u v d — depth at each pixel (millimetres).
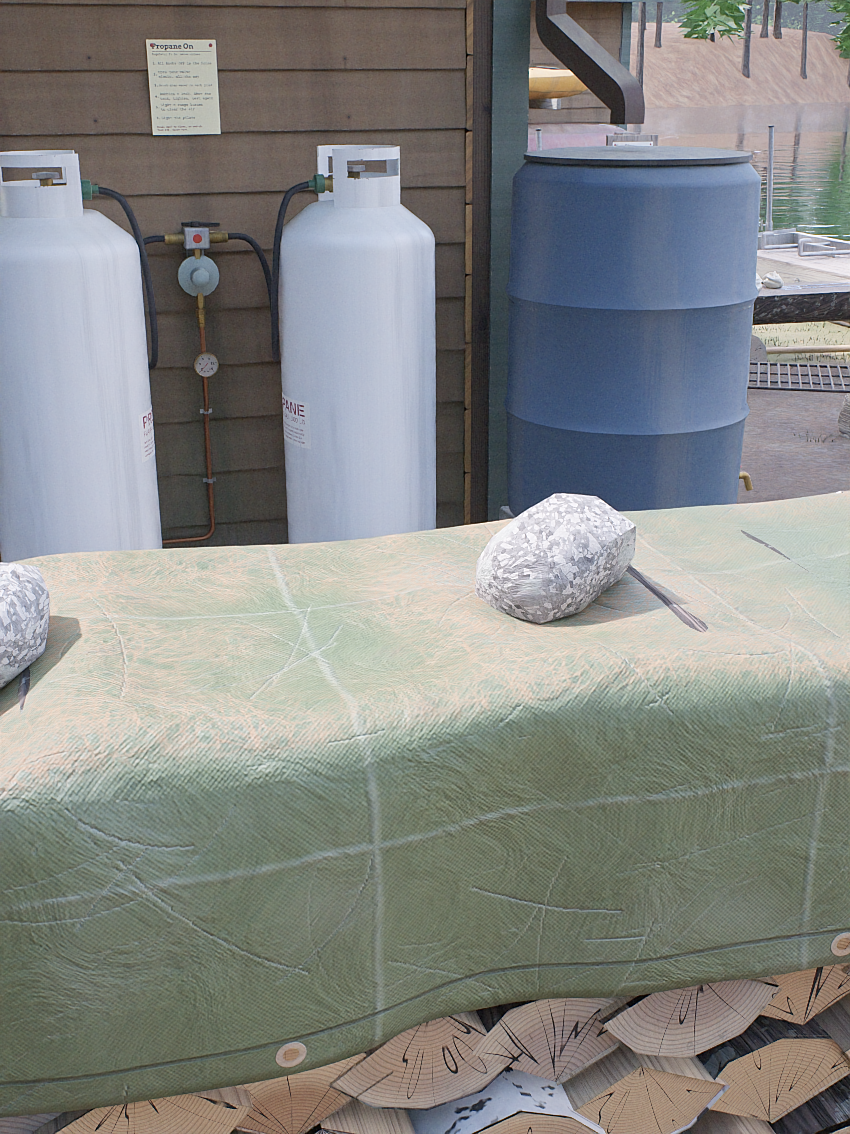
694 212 2875
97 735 926
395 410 3081
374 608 1159
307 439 3121
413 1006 1053
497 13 3289
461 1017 1119
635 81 3088
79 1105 986
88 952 928
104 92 3109
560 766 1010
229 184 3251
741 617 1164
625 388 2991
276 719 958
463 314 3537
